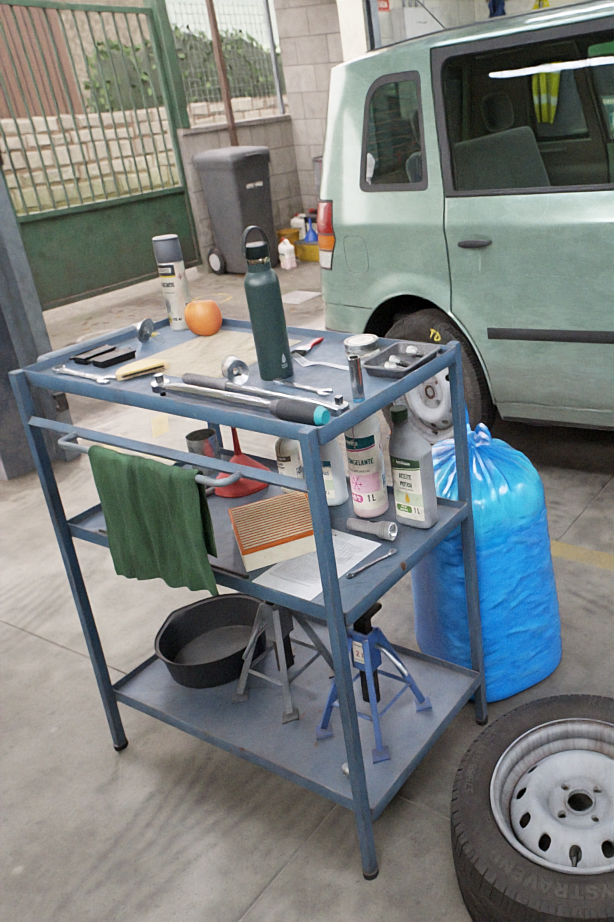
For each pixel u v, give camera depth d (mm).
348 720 1645
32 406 1878
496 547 2102
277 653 2108
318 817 1958
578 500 3212
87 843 1959
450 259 3140
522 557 2148
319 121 7915
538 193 2883
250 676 2205
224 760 2147
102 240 6614
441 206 3095
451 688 2094
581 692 2255
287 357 1737
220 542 1900
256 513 1904
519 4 6333
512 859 1585
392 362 1705
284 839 1912
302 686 2150
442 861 1823
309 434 1423
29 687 2483
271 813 1981
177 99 6952
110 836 1969
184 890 1821
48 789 2120
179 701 2143
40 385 1846
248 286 1667
